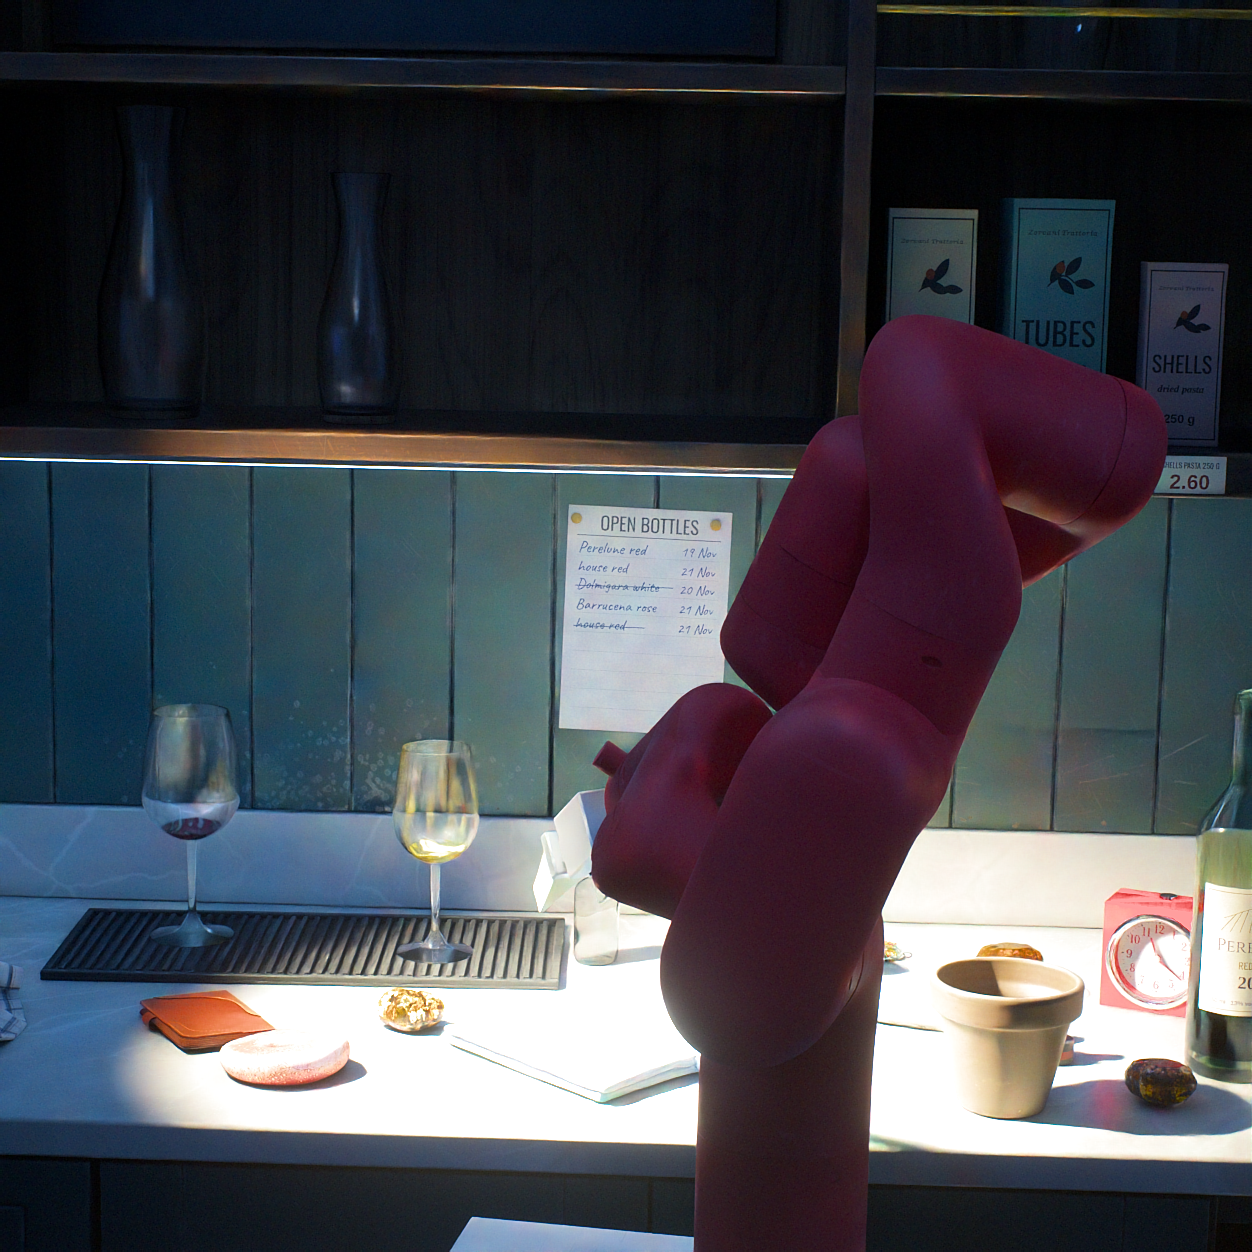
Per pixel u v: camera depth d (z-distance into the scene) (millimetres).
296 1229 1874
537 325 2351
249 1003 2139
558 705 2403
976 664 1323
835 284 2143
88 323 2367
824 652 1465
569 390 2359
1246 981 1972
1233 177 2304
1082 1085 1977
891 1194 1851
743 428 2220
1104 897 2404
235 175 2340
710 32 2290
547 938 2331
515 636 2394
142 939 2303
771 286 2336
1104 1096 1953
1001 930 2399
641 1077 1936
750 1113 1374
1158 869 2397
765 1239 1379
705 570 2376
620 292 2343
